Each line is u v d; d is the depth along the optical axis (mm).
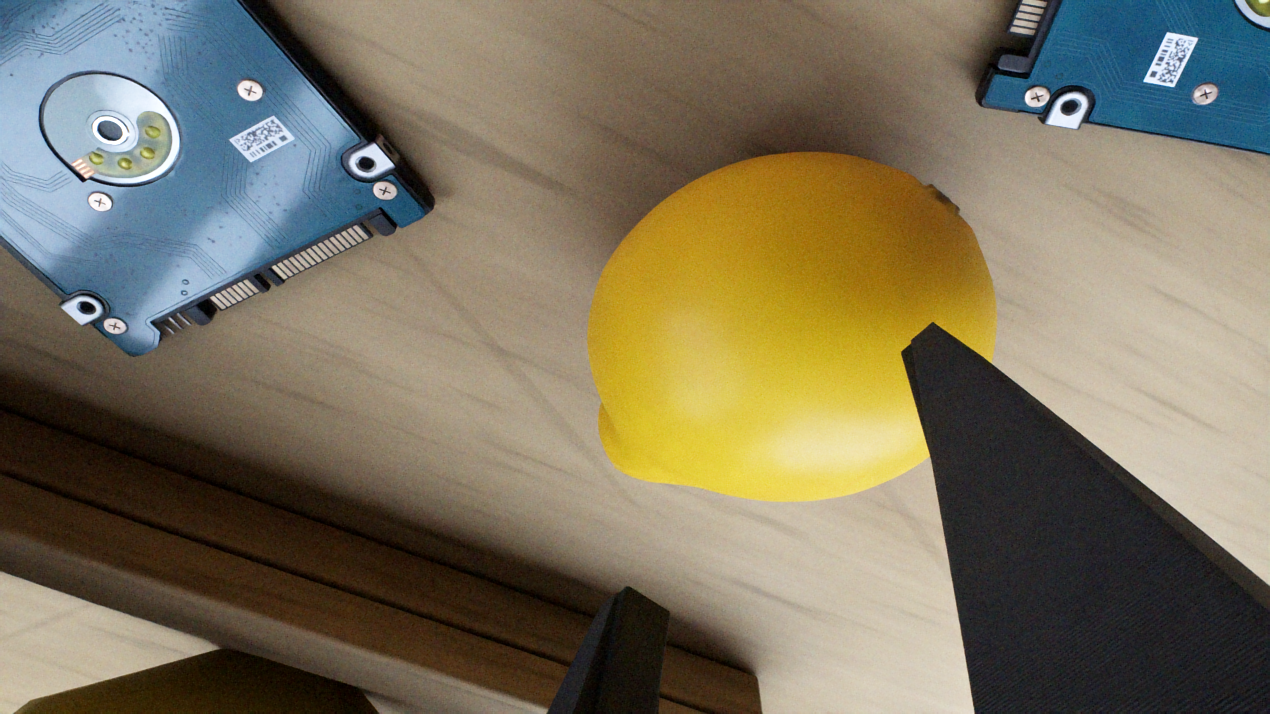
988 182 207
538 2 186
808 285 158
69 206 200
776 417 161
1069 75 188
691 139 201
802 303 158
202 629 226
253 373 230
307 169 197
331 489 249
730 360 160
